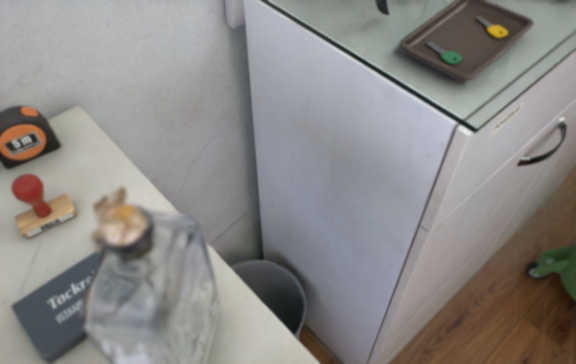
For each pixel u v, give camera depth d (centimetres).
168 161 92.7
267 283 128.6
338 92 68.4
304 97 75.7
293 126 83.2
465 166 61.4
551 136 93.4
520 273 151.9
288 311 133.0
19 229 54.4
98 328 32.3
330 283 108.2
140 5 69.1
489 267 153.3
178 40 77.3
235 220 123.2
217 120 95.4
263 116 89.7
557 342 138.1
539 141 87.6
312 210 95.2
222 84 90.3
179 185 99.3
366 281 93.8
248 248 137.5
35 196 51.7
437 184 62.9
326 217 92.2
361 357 118.3
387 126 64.2
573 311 143.9
